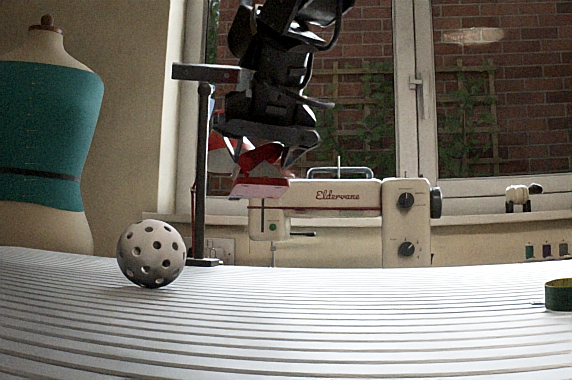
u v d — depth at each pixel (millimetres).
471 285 703
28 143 1487
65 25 1969
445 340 358
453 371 268
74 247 1461
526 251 1542
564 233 1641
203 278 803
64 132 1531
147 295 571
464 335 366
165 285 630
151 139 1826
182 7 2088
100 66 1914
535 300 517
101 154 1822
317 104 776
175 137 1961
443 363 287
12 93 1495
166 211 1831
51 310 403
